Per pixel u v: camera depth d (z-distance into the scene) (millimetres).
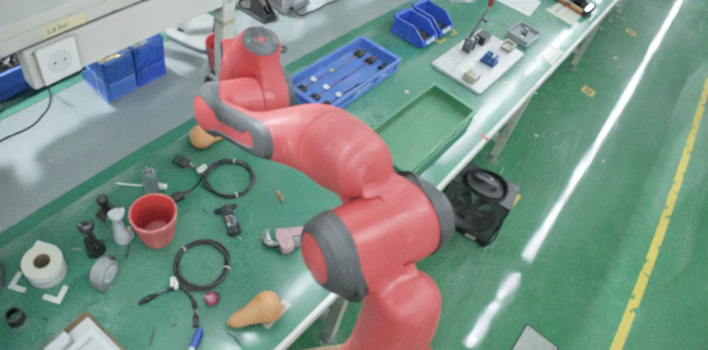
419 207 643
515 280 2227
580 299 2221
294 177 1343
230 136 797
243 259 1152
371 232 602
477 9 2177
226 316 1053
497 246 2337
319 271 600
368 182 638
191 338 1005
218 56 1319
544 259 2337
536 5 2335
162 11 1042
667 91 3669
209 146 1358
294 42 1748
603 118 3220
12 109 1308
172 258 1116
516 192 2170
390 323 617
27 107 1326
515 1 2313
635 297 2283
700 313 2290
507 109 1724
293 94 914
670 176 2962
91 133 1309
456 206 2242
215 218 1210
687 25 4689
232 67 905
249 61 863
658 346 2121
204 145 1313
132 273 1071
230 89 849
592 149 2972
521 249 2352
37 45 848
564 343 2054
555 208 2576
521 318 2101
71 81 1423
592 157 2920
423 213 642
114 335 973
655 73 3820
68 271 1040
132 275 1068
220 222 1206
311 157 665
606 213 2626
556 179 2726
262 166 1347
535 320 2106
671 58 4080
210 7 1154
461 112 1639
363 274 598
